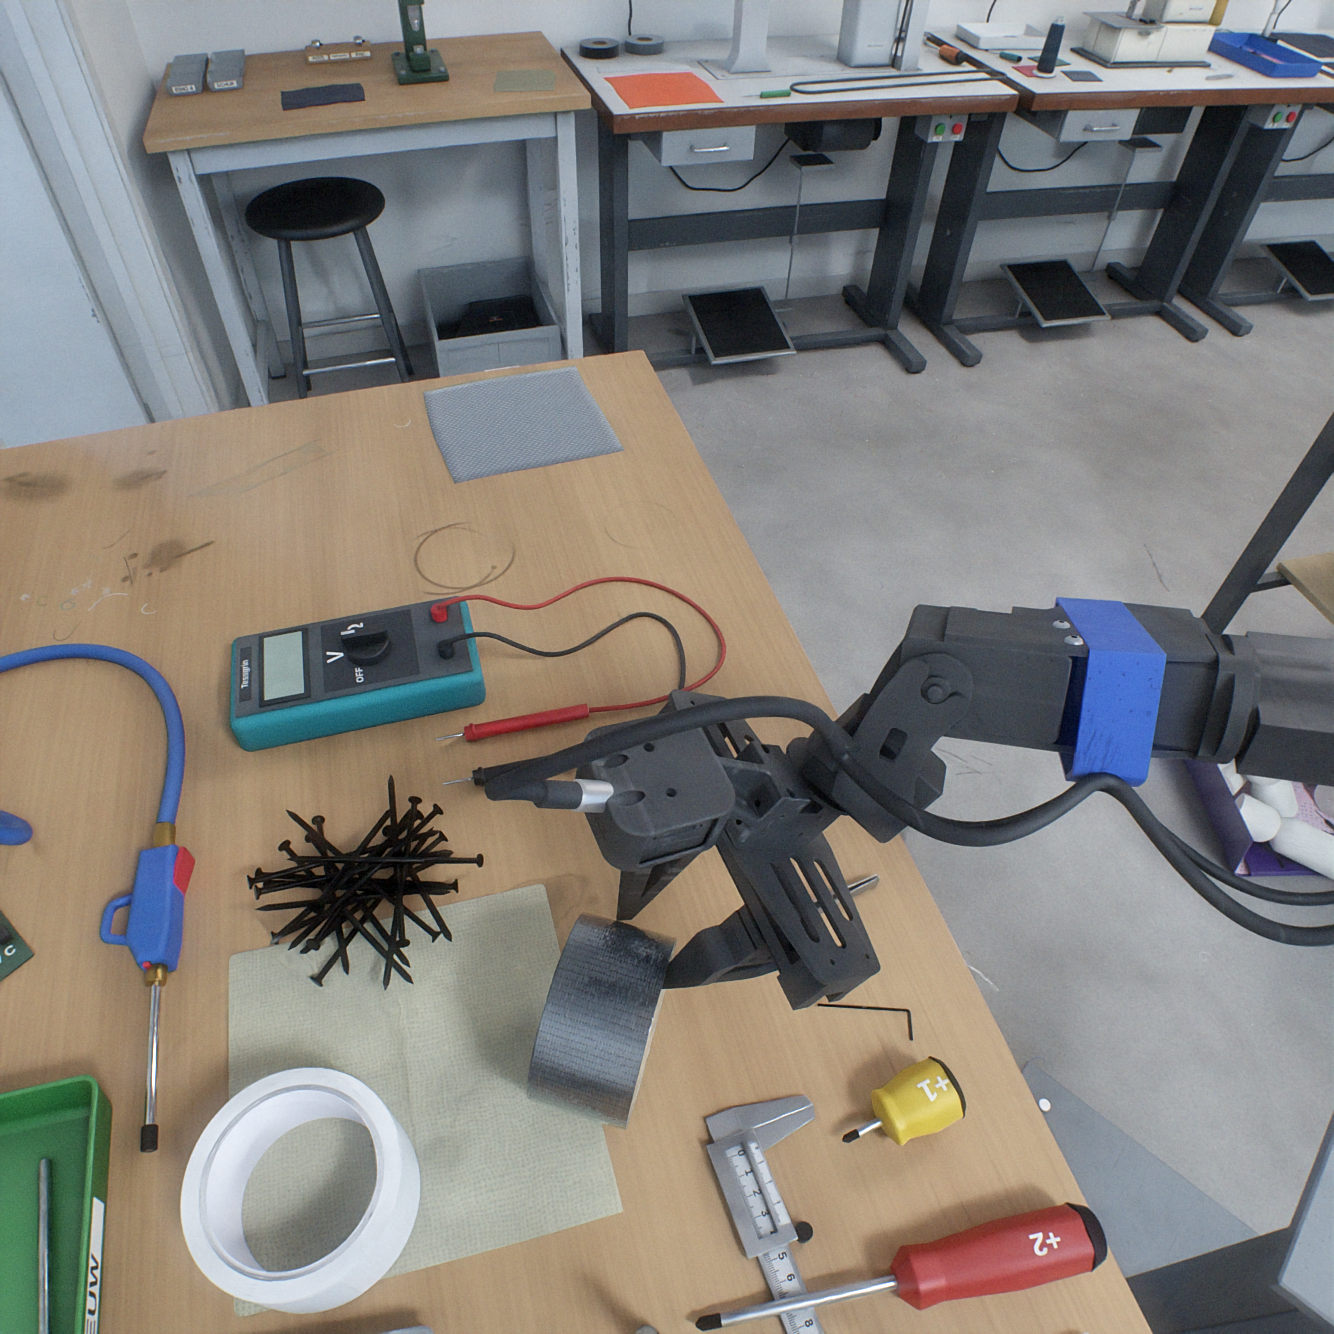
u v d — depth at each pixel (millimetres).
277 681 591
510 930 521
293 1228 418
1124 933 1499
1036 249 3018
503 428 841
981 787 1688
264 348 2331
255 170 2214
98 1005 486
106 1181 423
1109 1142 1272
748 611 692
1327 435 1447
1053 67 2106
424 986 498
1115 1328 397
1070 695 358
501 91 1809
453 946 514
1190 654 296
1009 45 2273
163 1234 415
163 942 488
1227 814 1551
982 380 2615
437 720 620
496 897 534
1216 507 2258
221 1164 402
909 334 2779
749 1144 443
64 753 596
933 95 1991
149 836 556
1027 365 2681
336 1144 444
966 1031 488
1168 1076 1345
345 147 1787
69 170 1579
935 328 2754
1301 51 2438
